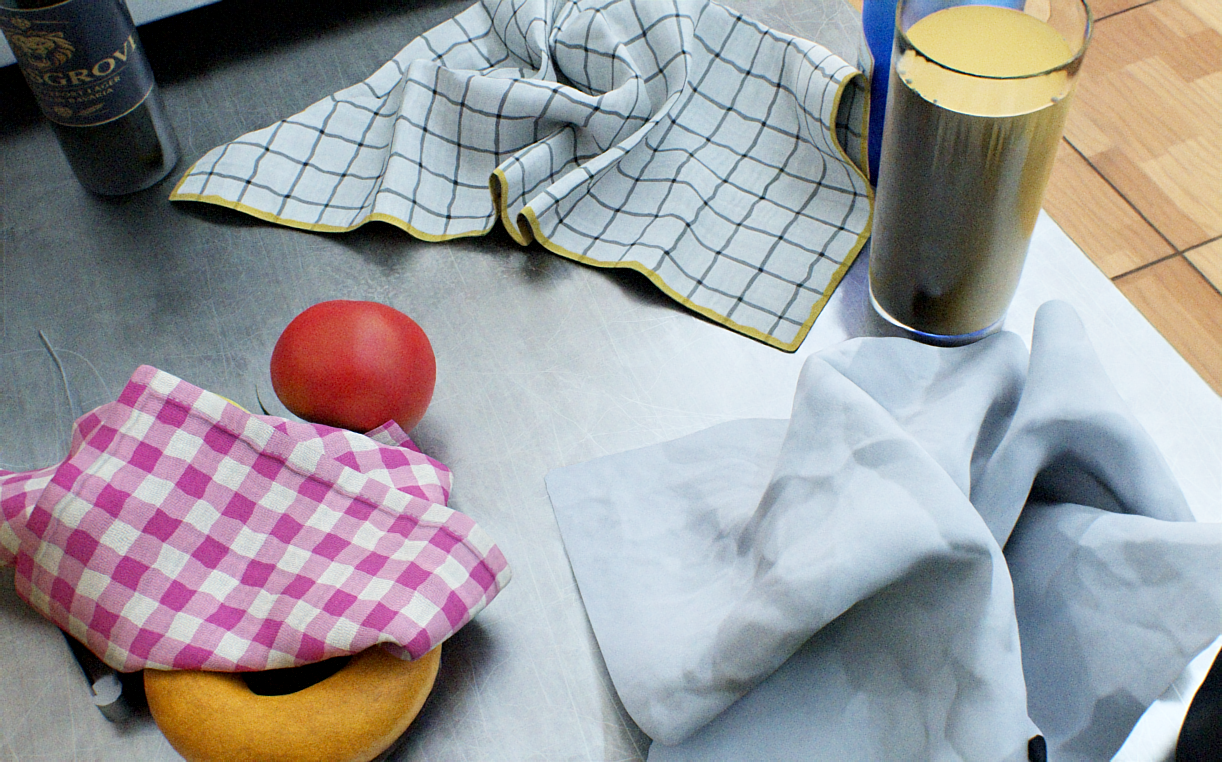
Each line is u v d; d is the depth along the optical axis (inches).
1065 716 17.85
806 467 18.12
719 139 25.91
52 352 22.85
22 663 20.11
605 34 25.36
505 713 19.12
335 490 19.76
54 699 19.71
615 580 20.11
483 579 18.83
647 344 23.09
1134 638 16.69
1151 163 74.99
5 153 27.23
